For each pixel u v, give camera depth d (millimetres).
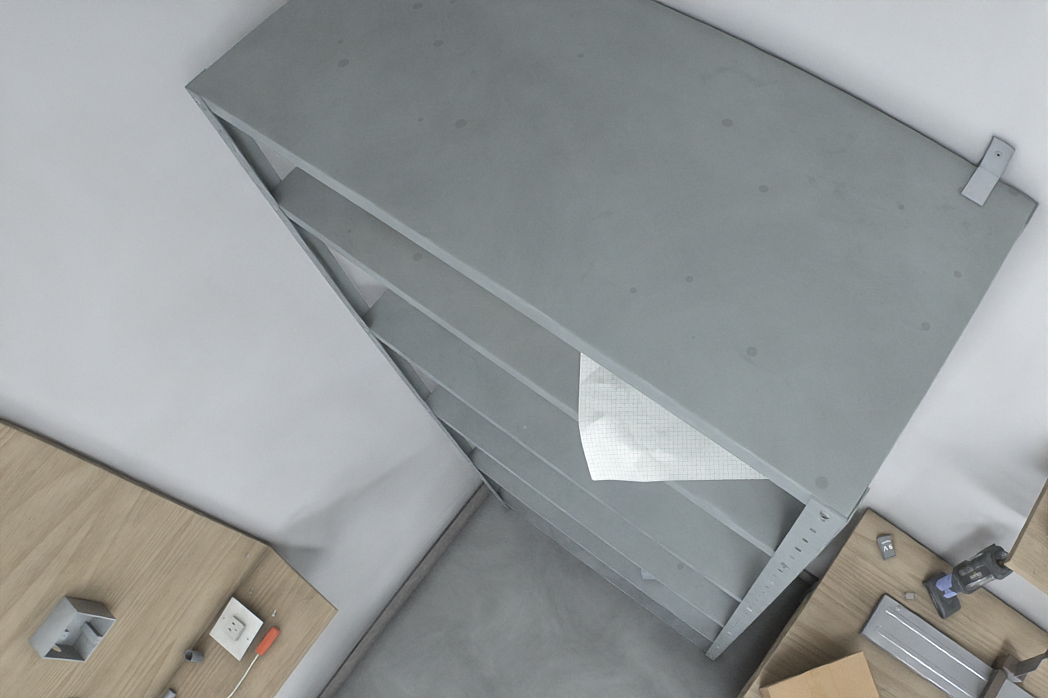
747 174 671
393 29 746
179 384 1075
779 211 657
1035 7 505
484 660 2373
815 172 672
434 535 2359
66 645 1090
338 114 704
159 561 1217
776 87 708
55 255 767
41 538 943
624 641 2395
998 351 906
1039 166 635
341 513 1772
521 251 644
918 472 1327
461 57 727
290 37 749
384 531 2034
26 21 617
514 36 736
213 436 1215
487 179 671
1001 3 522
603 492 1199
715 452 817
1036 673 1486
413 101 707
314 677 2137
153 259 900
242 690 1425
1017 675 1394
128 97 736
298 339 1283
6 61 621
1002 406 995
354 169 679
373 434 1703
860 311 625
